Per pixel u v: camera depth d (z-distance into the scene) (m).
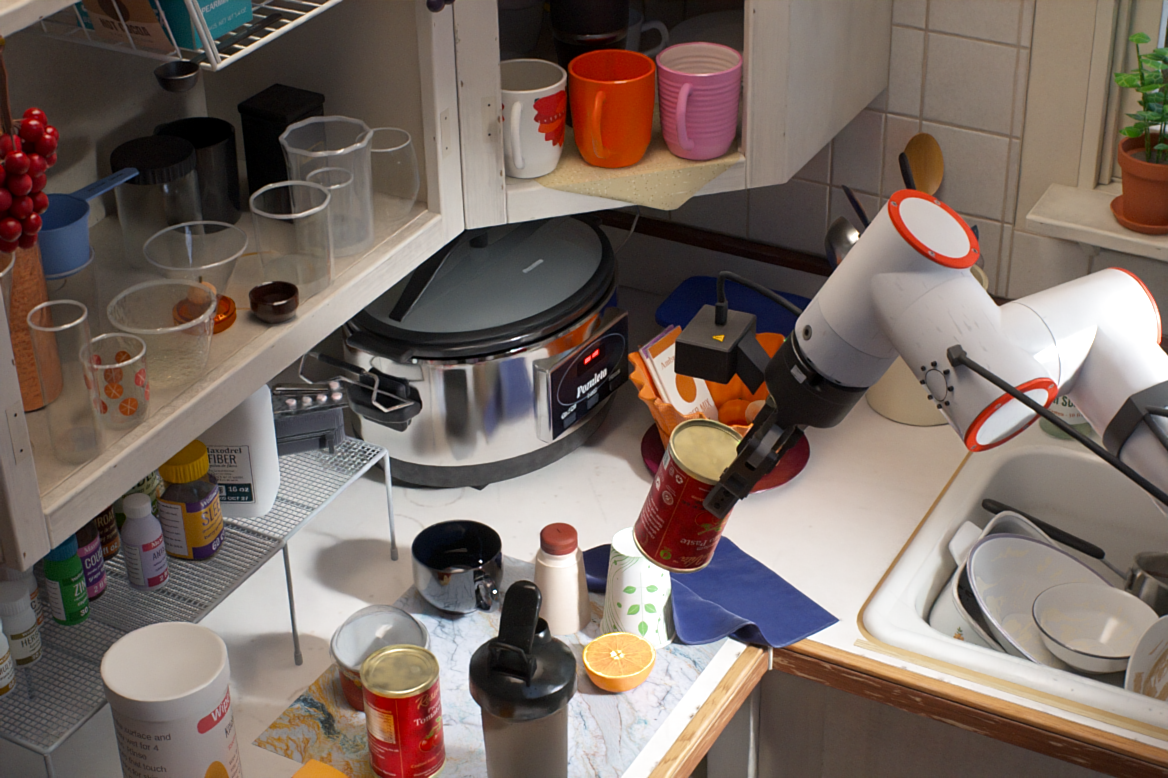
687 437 1.673
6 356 1.504
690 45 2.133
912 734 2.052
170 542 1.907
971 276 1.480
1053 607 2.169
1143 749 1.891
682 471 1.645
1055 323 1.458
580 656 2.026
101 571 1.863
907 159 2.336
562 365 2.218
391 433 2.237
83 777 1.884
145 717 1.671
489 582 2.036
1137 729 1.914
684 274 2.634
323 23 2.008
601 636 2.004
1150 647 2.046
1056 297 1.479
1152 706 1.927
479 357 2.171
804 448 2.322
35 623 1.777
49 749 1.692
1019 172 2.356
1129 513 2.309
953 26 2.304
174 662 1.706
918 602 2.113
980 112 2.339
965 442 1.444
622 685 1.953
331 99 2.049
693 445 1.667
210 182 1.967
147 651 1.720
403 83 1.994
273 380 2.340
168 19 1.666
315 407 2.087
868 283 1.490
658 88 2.111
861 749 2.096
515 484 2.294
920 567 2.132
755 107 2.103
